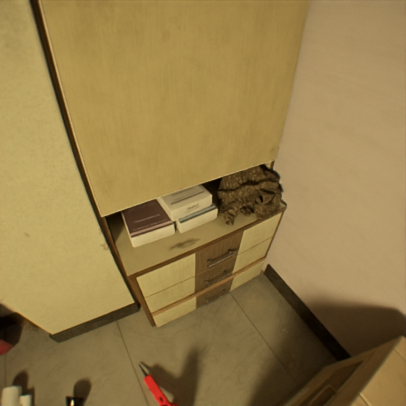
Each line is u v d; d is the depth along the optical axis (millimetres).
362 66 474
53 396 729
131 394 769
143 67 432
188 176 694
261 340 954
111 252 760
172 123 555
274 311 1065
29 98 356
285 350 910
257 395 771
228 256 833
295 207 887
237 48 502
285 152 842
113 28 356
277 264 1114
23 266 570
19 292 616
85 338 934
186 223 764
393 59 405
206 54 478
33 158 426
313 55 582
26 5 269
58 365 826
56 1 286
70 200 535
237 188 853
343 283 751
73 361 847
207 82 527
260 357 893
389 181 513
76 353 876
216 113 600
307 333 964
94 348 903
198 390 792
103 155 513
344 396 413
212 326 1014
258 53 538
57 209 529
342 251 724
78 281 729
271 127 743
